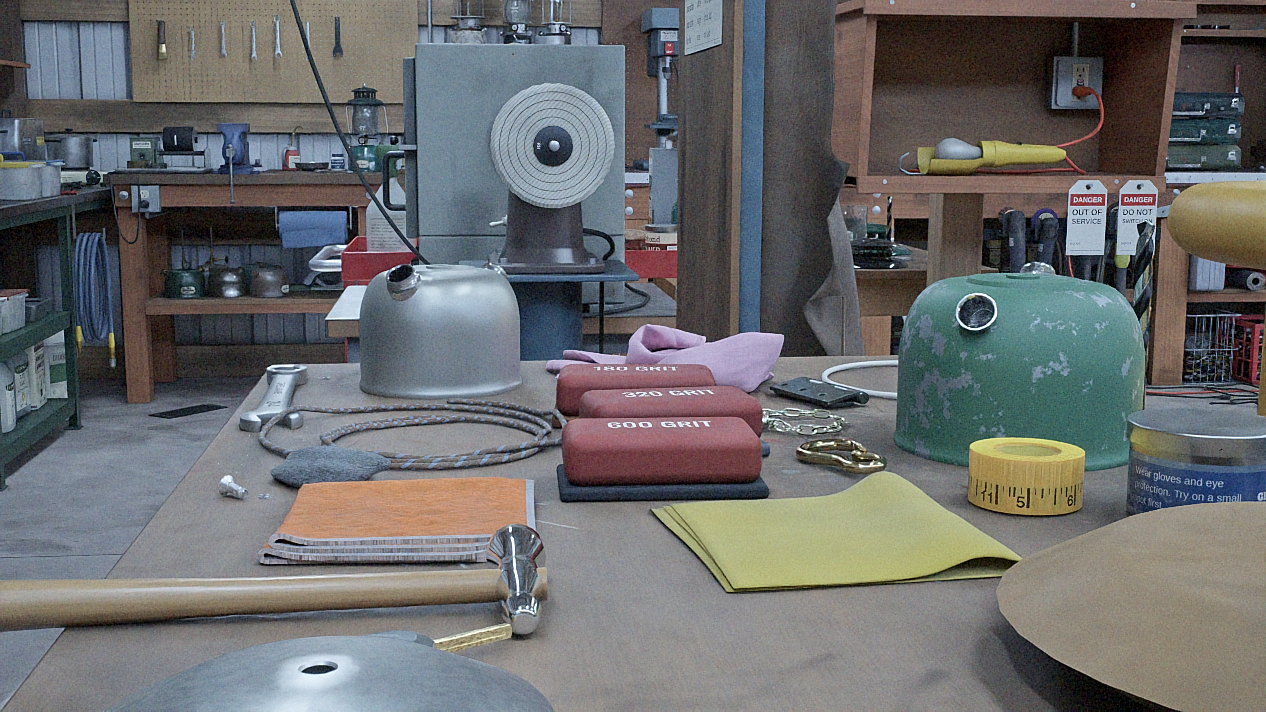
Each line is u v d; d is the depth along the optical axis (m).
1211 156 6.342
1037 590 0.565
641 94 6.595
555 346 1.955
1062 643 0.520
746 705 0.533
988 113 3.002
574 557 0.716
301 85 6.413
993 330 0.898
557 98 1.763
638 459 0.821
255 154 6.493
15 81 6.171
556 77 2.397
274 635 0.605
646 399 0.931
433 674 0.372
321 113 6.463
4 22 6.118
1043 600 0.554
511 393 1.157
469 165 2.402
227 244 6.501
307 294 6.092
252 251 6.555
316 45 6.395
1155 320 6.401
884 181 2.725
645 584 0.674
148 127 6.385
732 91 1.760
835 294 1.781
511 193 1.935
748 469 0.827
